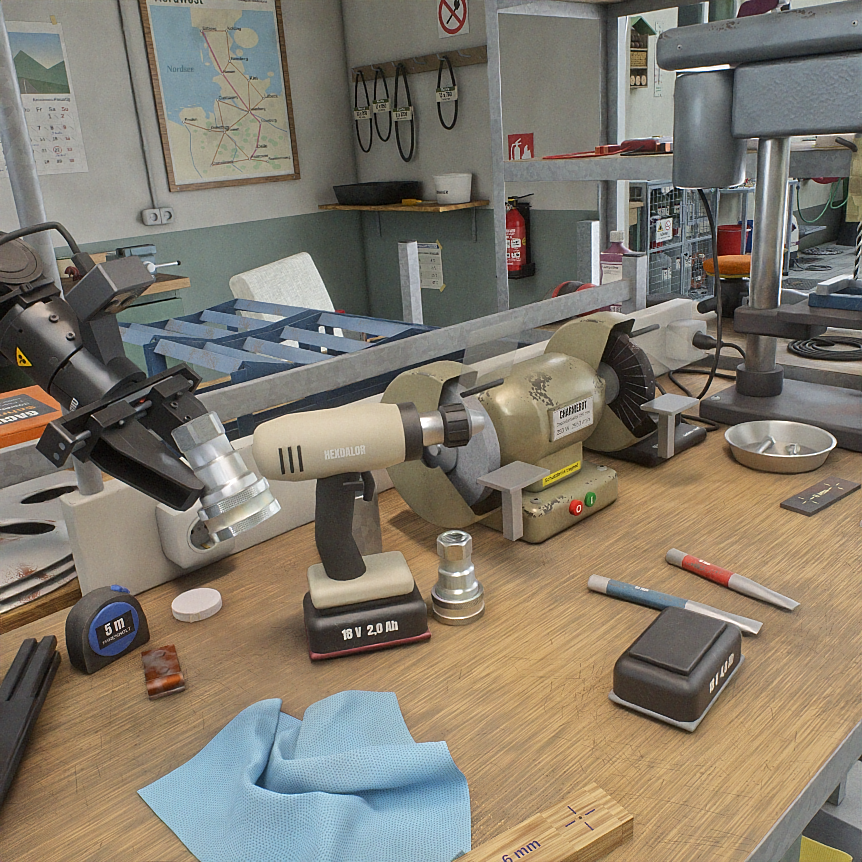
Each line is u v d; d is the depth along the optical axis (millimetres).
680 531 1001
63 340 590
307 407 1496
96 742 709
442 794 624
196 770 664
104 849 599
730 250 7078
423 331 1329
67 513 886
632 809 601
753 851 562
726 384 1536
